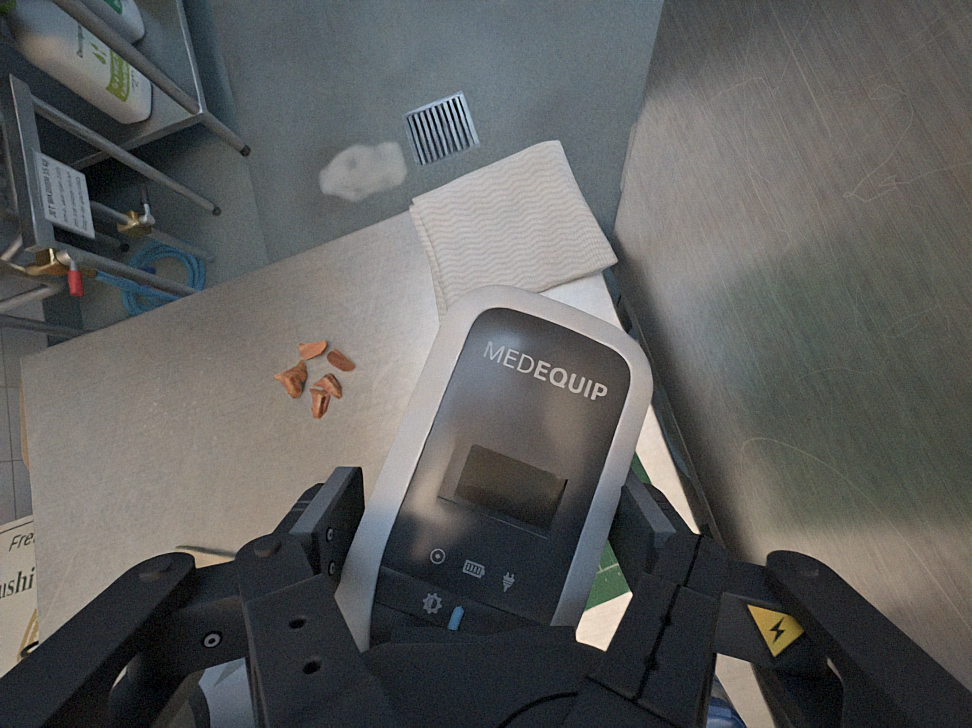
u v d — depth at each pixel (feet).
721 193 0.674
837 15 0.389
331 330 1.598
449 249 1.545
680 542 0.321
